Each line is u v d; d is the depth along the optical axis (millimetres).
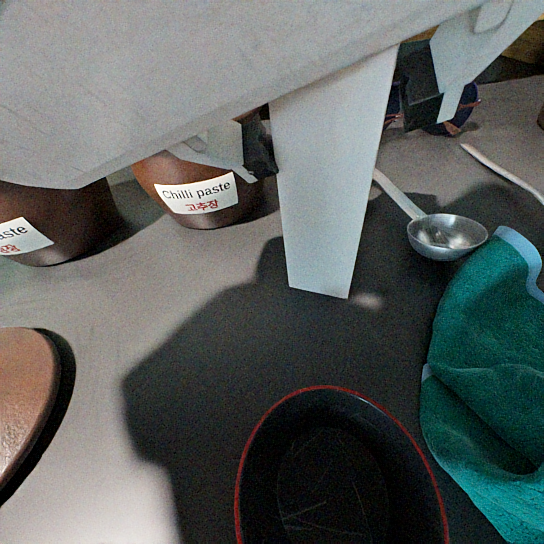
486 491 84
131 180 321
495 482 82
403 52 497
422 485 93
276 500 105
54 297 204
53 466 129
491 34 58
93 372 159
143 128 66
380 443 109
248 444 104
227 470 120
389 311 164
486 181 240
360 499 104
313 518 102
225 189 198
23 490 123
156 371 155
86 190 211
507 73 421
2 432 128
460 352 133
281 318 169
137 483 120
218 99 59
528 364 128
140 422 137
